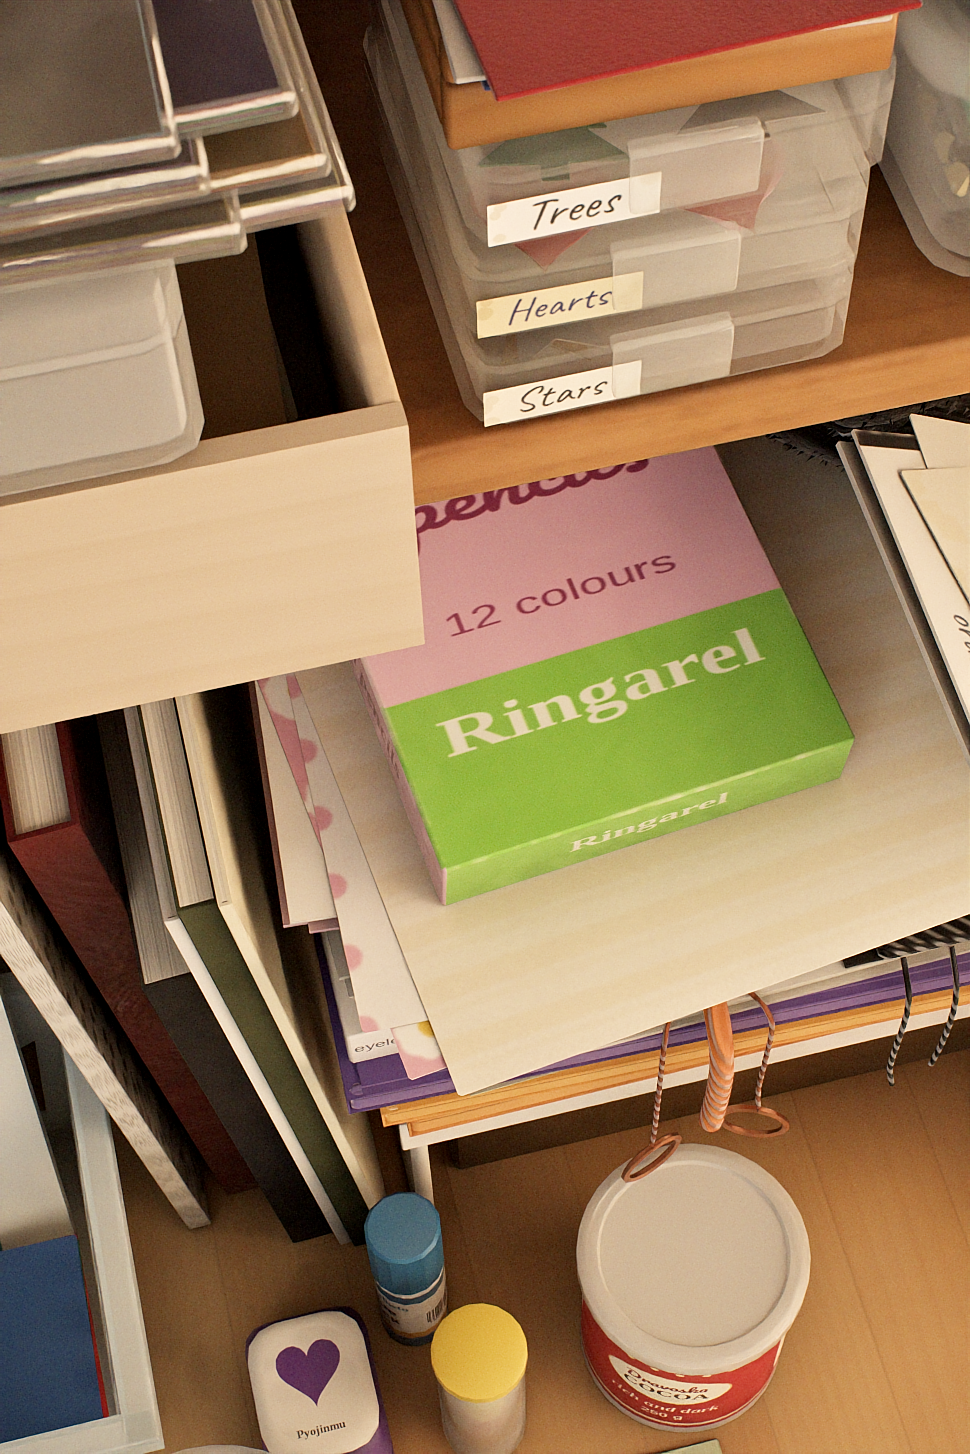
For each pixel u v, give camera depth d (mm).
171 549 439
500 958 648
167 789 653
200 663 473
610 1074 756
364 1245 891
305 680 686
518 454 522
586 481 690
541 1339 870
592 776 646
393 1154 910
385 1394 860
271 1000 683
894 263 542
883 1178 901
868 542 714
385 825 666
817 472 725
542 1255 887
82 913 691
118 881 693
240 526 439
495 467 524
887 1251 886
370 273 543
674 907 657
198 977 672
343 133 568
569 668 661
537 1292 880
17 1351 838
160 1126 833
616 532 682
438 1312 849
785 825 669
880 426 691
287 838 665
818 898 659
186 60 366
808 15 421
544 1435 851
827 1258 885
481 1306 787
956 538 634
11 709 470
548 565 677
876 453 641
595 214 465
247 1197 902
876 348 528
